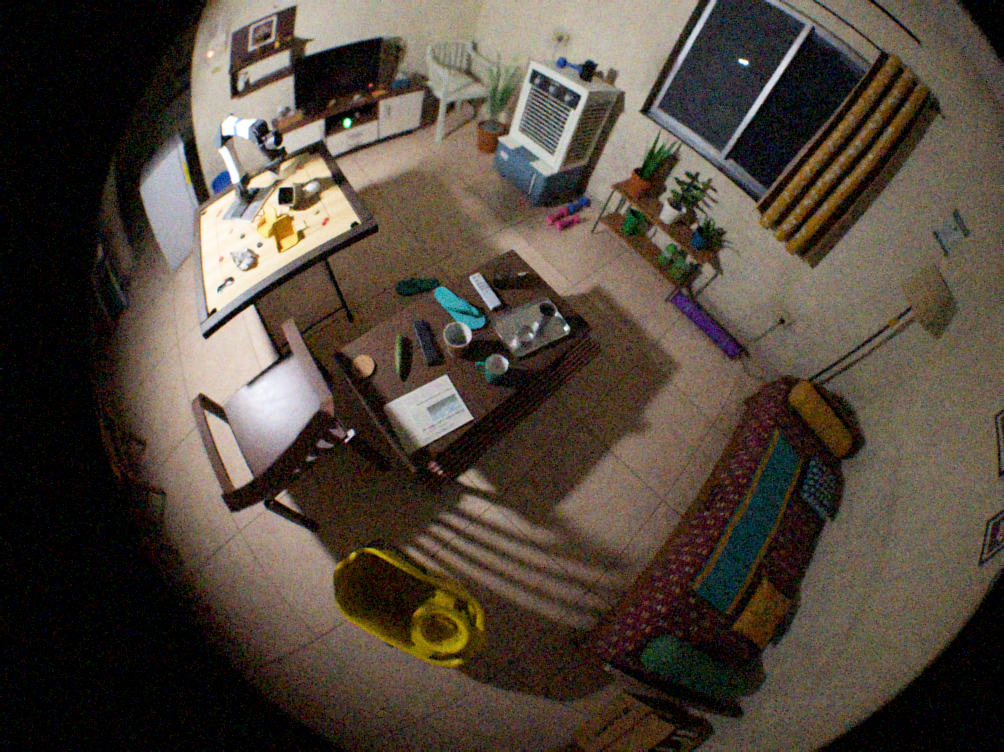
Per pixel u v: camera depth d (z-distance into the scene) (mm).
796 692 477
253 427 792
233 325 1243
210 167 1255
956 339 1178
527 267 1615
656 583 1110
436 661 616
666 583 1074
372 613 734
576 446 1661
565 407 1758
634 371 2018
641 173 2124
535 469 1532
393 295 1750
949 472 763
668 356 2165
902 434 1324
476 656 916
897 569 673
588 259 2389
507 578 1198
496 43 2363
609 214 2512
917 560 595
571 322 1530
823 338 1947
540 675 929
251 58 910
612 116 2176
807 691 436
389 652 775
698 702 662
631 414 1858
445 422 1114
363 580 856
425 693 684
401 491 1258
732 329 2424
